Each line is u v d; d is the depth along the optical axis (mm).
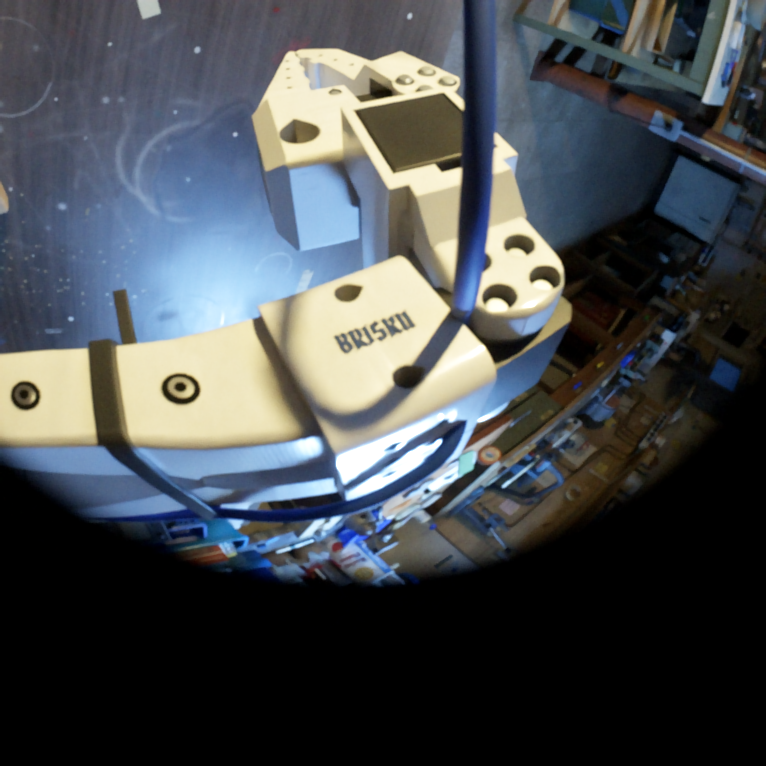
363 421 54
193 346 70
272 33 339
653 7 1344
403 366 63
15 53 244
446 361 62
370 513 790
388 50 401
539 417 1362
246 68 336
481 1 51
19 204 266
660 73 1214
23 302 281
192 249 355
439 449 63
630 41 1317
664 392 2103
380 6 382
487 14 50
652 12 1347
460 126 115
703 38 1109
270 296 419
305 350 66
